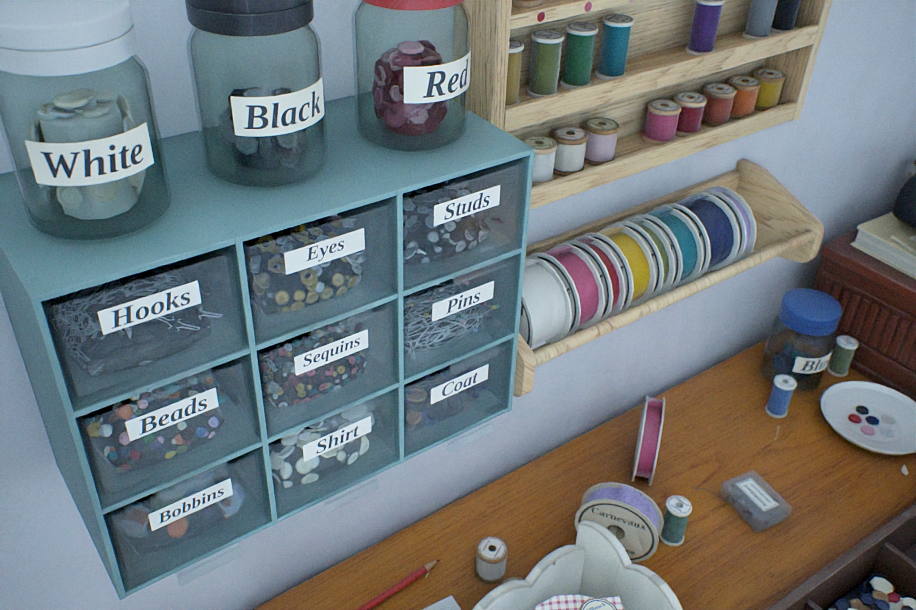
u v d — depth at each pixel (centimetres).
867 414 103.1
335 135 56.0
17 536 63.2
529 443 97.5
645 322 99.5
